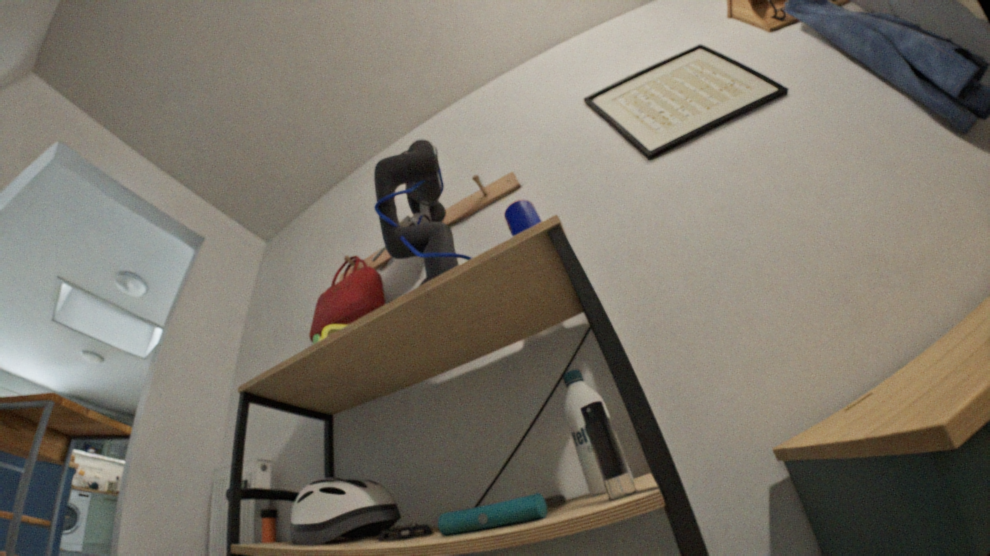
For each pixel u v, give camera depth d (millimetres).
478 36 1336
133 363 2780
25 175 724
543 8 1261
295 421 1035
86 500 2480
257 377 673
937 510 95
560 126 1084
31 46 609
